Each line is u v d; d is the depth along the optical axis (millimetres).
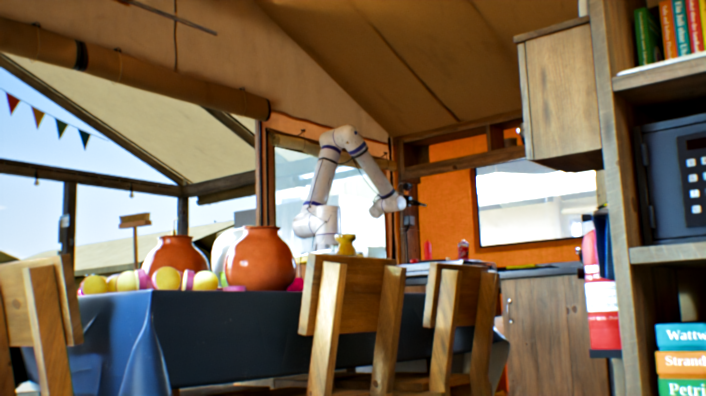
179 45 4081
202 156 6918
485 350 2631
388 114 5419
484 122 4852
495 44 4497
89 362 1834
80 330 1738
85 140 6634
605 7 1426
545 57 1484
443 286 2443
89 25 3608
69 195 6338
